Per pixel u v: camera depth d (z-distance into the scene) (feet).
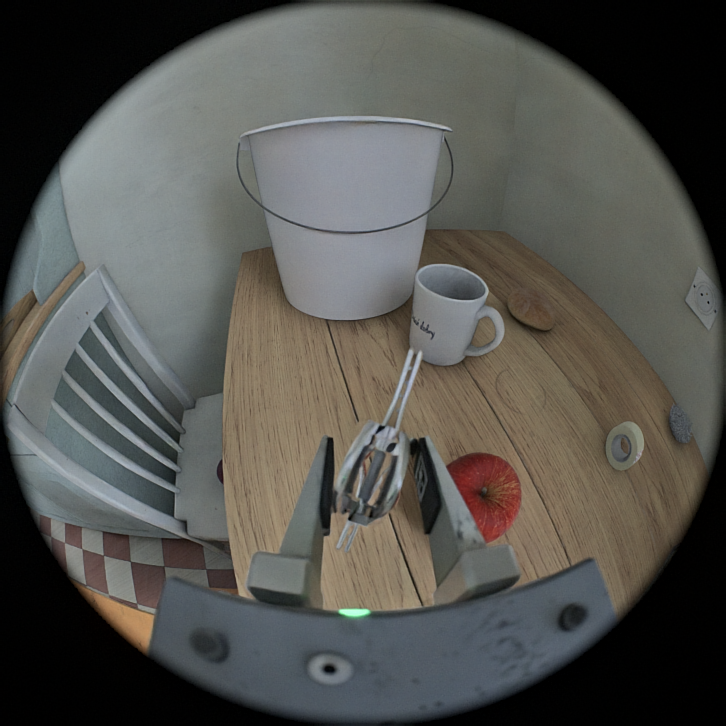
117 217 1.351
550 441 0.840
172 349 2.424
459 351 1.035
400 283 1.231
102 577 1.555
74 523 1.712
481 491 0.584
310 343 1.182
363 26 0.823
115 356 1.263
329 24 0.769
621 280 1.283
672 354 0.931
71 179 0.827
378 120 0.606
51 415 0.926
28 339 0.716
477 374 1.065
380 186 0.827
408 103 1.445
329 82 1.214
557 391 0.996
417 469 0.328
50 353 0.693
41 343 0.618
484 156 1.873
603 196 1.165
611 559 0.468
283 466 0.807
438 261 1.729
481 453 0.636
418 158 0.798
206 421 1.972
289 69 1.053
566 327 1.300
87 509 1.397
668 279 0.858
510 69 1.128
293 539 0.192
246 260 1.772
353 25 0.806
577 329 1.294
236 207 1.753
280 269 1.230
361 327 1.253
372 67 1.161
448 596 0.170
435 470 0.276
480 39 0.887
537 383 1.028
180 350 2.467
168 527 1.197
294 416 0.935
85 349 1.471
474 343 1.189
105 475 1.405
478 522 0.503
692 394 0.752
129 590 1.628
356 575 0.584
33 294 0.912
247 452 0.832
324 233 0.951
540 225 1.923
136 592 1.655
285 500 0.731
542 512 0.664
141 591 1.701
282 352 1.145
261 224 1.921
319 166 0.750
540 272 1.748
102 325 1.759
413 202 0.940
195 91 0.931
